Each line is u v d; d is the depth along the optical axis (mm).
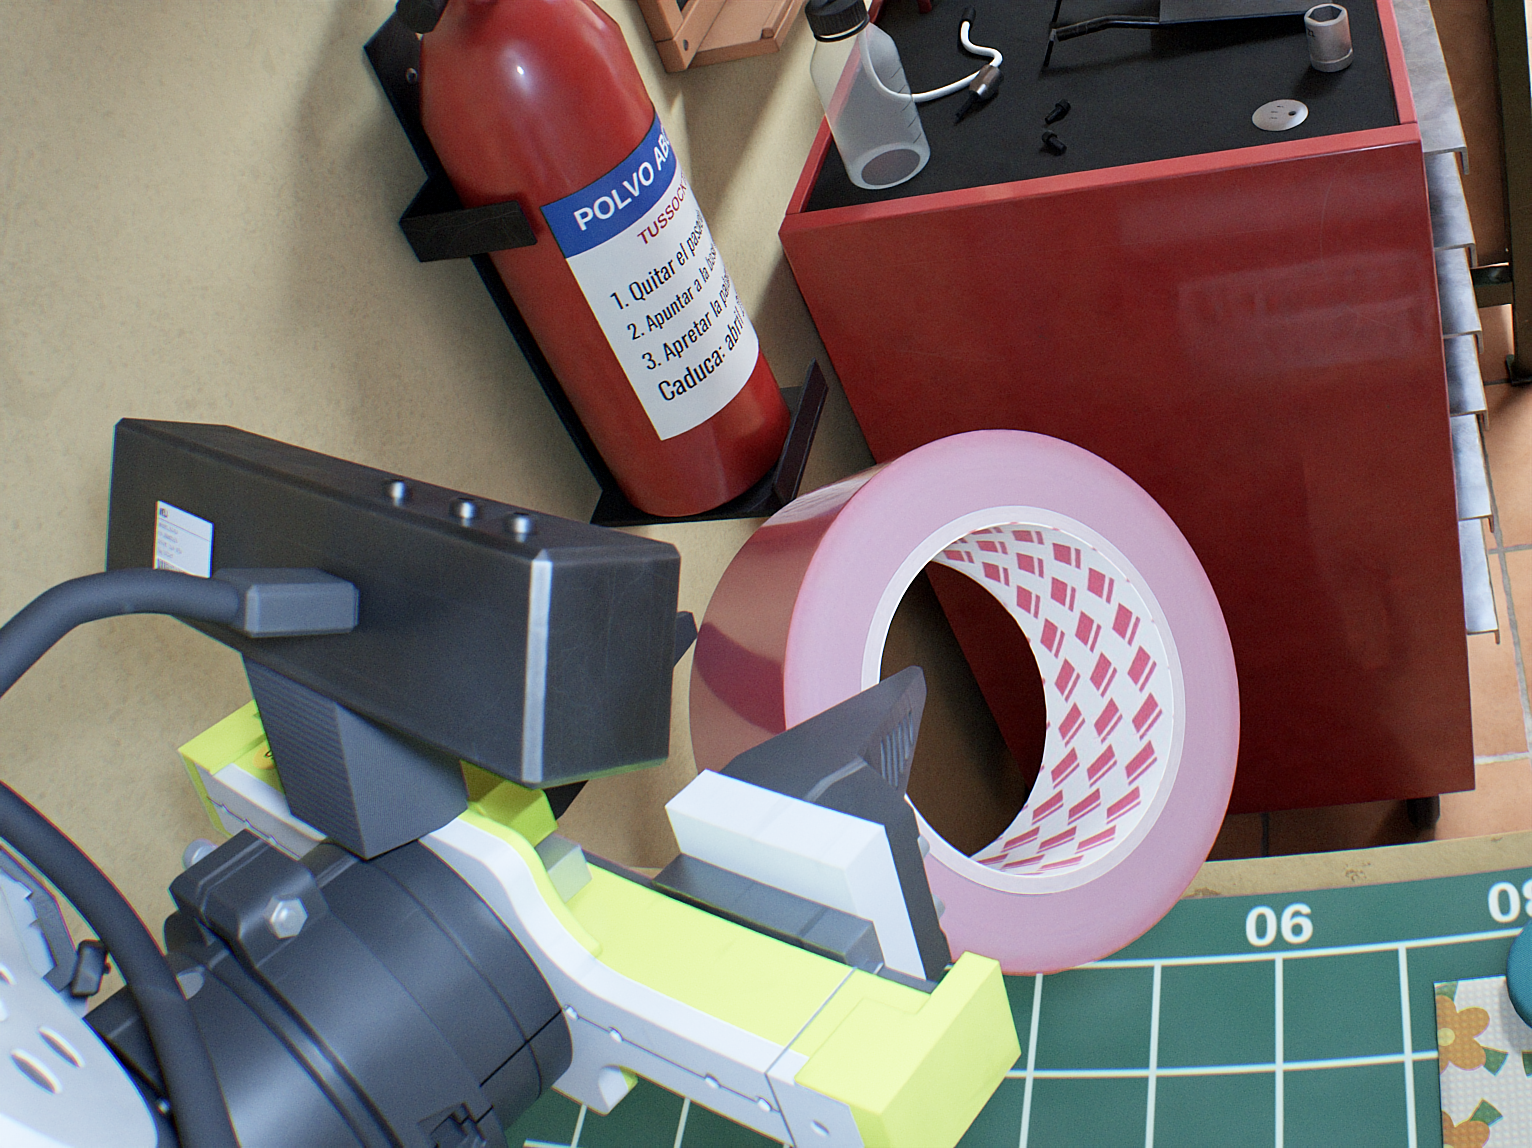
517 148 625
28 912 166
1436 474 1084
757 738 272
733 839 211
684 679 854
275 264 556
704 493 749
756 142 1100
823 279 1010
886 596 286
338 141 610
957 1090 181
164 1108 150
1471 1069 475
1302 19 1082
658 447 727
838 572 282
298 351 563
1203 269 984
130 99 479
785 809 215
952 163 1022
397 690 168
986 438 315
